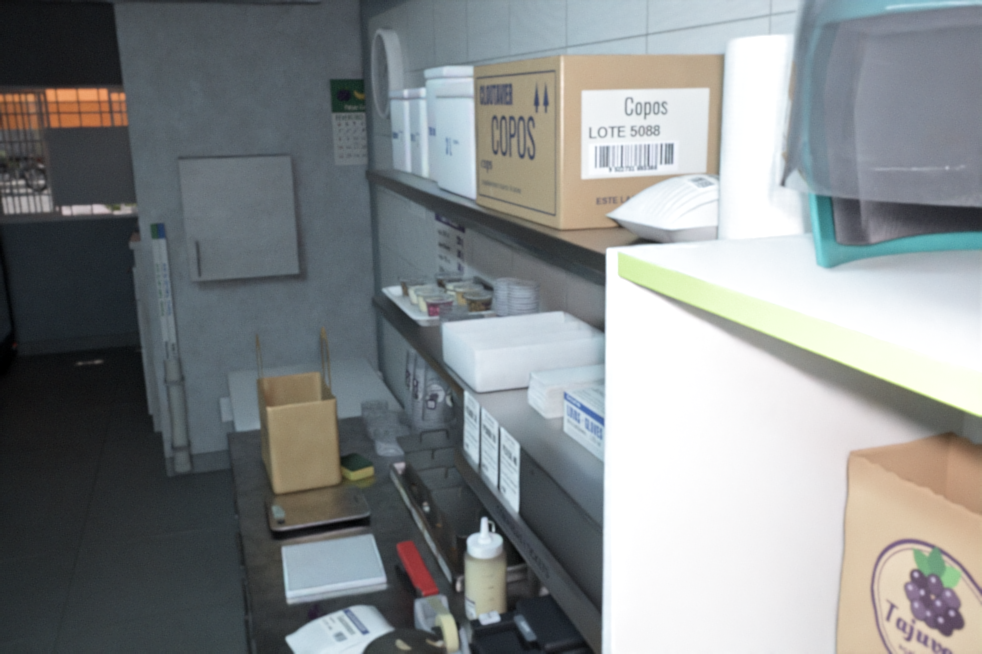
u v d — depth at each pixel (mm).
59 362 6638
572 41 1573
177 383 4369
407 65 2725
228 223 4180
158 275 4262
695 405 724
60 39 6464
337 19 4328
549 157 1074
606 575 746
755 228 813
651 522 735
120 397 5807
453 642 1490
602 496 1051
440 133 1559
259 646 1565
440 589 1733
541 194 1109
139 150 4178
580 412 1201
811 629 815
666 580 752
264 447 2326
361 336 4705
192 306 4404
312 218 4494
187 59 4159
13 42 6378
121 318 7001
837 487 789
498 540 1615
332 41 4342
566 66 1021
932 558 639
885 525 679
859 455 709
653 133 1075
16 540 3916
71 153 6655
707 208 904
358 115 4444
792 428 759
